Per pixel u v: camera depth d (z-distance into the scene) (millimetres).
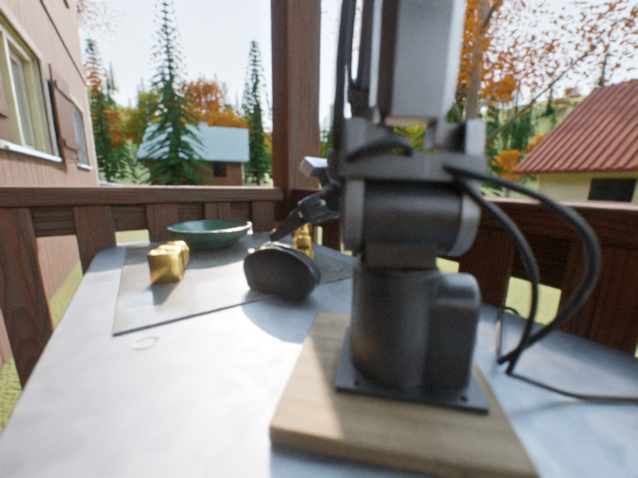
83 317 294
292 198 826
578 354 247
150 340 256
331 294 373
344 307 335
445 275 188
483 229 377
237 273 439
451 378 182
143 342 252
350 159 148
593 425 172
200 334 268
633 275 262
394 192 161
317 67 800
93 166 5198
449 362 180
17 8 2094
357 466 145
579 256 295
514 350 185
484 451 141
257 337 266
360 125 156
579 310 299
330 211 432
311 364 208
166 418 172
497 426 157
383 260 173
